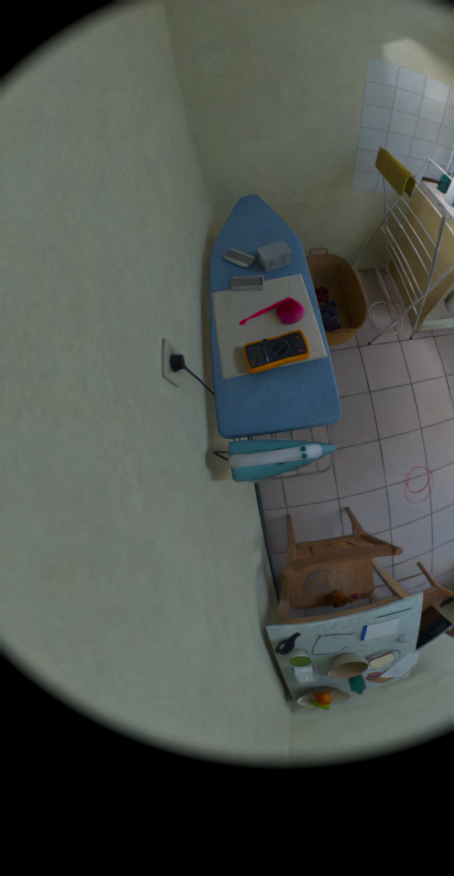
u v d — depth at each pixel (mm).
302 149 912
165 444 442
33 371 154
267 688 283
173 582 284
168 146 494
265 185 1115
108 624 101
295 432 1534
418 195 1157
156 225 487
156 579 246
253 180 1072
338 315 1760
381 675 358
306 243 1593
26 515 94
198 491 546
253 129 770
